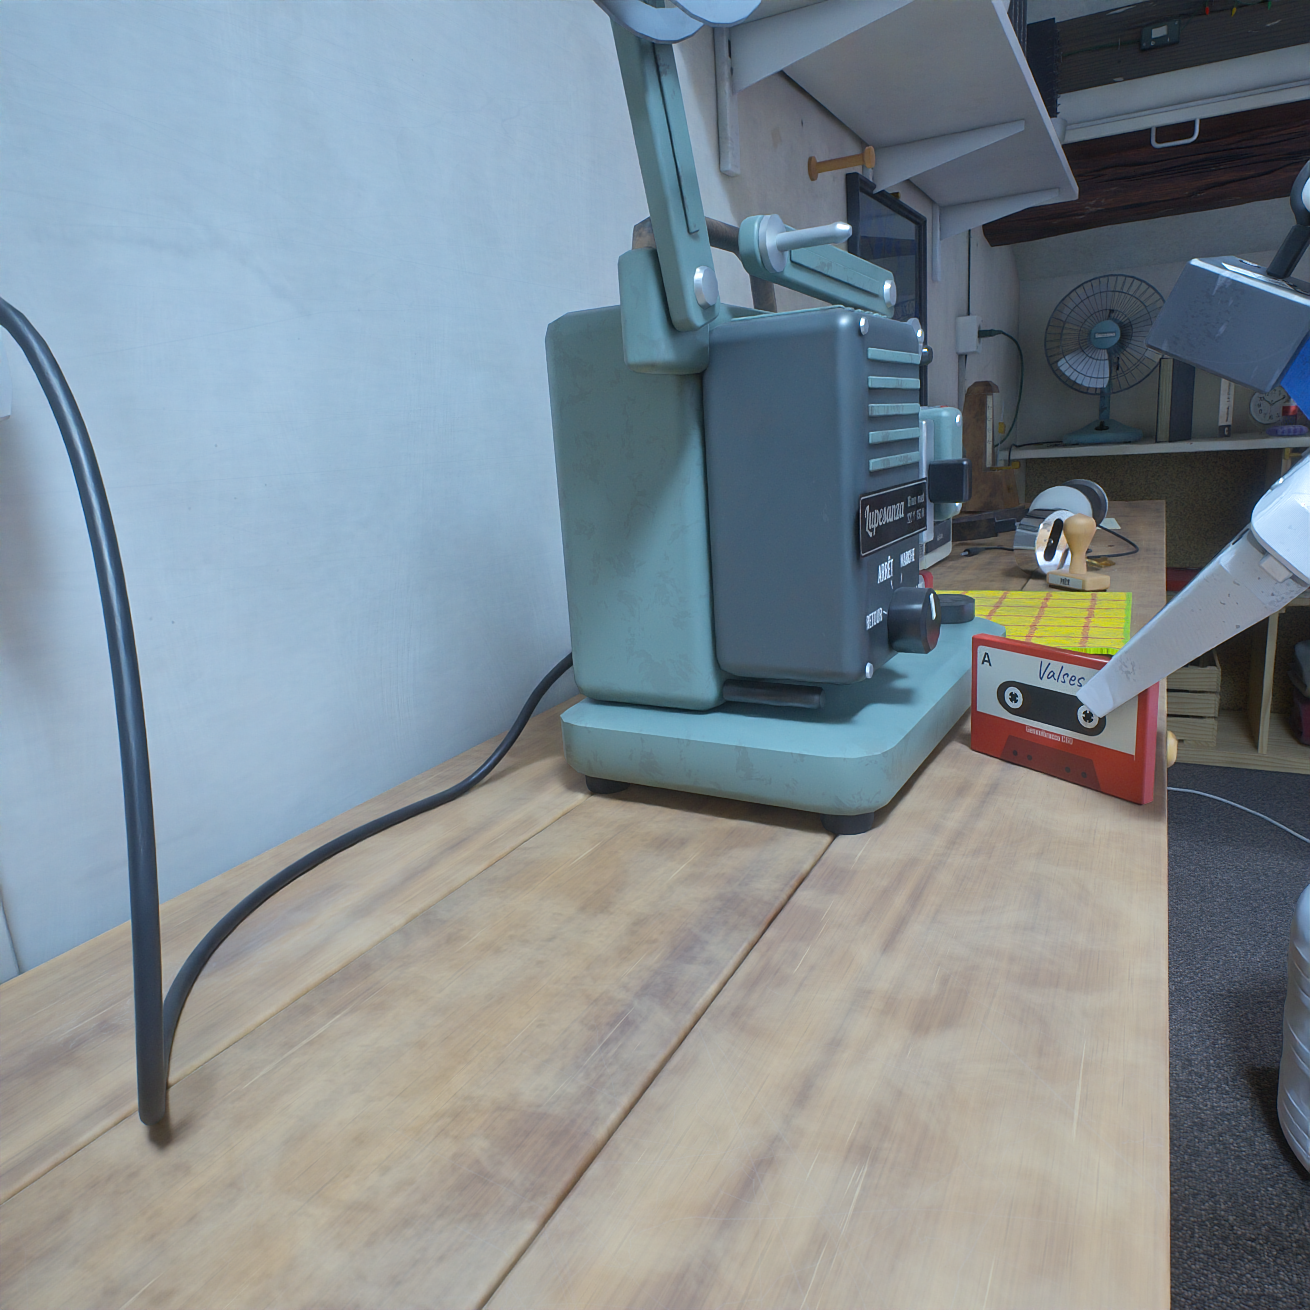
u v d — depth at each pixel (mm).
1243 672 2583
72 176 360
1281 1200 1067
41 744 360
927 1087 255
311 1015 306
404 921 364
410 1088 268
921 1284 197
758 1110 250
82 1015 314
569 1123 250
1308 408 338
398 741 532
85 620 373
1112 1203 214
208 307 414
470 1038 288
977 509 1670
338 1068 278
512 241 602
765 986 305
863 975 308
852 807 399
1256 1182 1094
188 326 406
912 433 428
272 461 447
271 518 448
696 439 411
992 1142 234
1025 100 1099
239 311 428
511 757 543
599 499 440
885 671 501
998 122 1177
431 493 546
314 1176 237
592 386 428
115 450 380
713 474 407
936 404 1744
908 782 468
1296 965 1076
